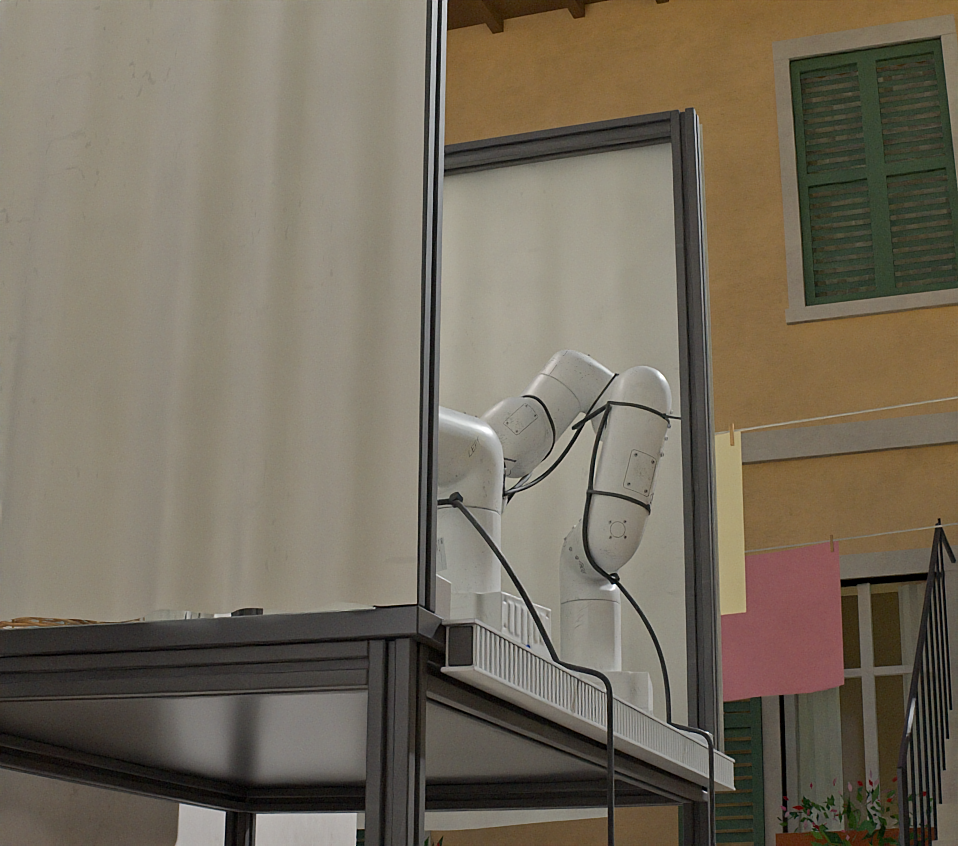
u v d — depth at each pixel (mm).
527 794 2473
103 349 1521
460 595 1672
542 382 2254
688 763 2096
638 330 2694
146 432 1483
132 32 1627
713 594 2494
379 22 1528
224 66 1562
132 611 1439
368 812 1330
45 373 1510
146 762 2298
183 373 1459
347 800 2566
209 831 2701
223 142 1538
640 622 2543
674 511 2590
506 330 2791
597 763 1932
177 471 1429
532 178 2849
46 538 1459
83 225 1558
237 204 1523
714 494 2582
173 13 1625
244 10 1586
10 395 1546
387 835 1328
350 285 1443
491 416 2180
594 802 2427
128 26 1630
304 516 1411
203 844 2678
